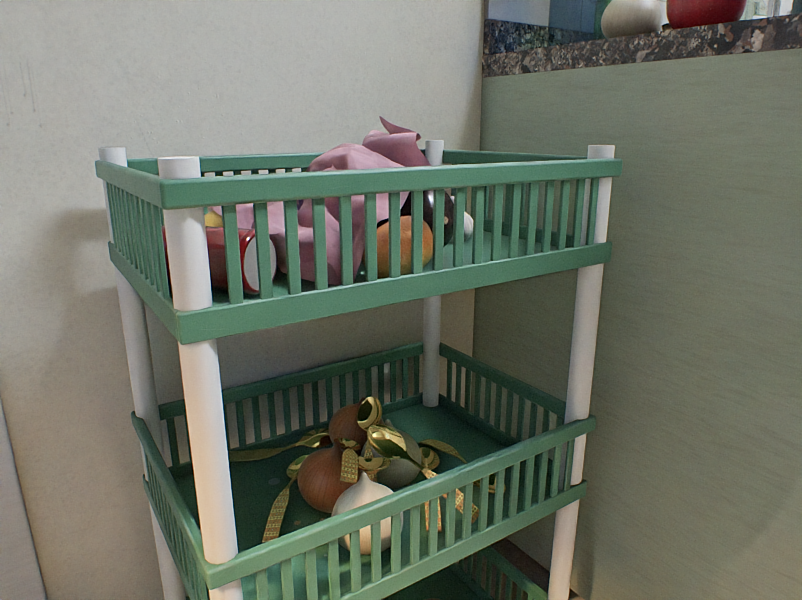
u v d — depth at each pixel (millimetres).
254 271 450
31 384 623
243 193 368
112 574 724
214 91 657
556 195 777
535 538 921
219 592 435
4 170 565
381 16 748
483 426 809
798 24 510
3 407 613
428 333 852
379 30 751
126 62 602
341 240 419
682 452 678
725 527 646
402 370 864
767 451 594
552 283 808
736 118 569
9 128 559
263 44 675
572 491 658
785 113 531
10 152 564
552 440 610
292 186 385
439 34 802
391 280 450
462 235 480
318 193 396
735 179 579
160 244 388
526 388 721
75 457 667
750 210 572
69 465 665
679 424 676
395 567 529
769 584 612
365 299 441
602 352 754
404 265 465
